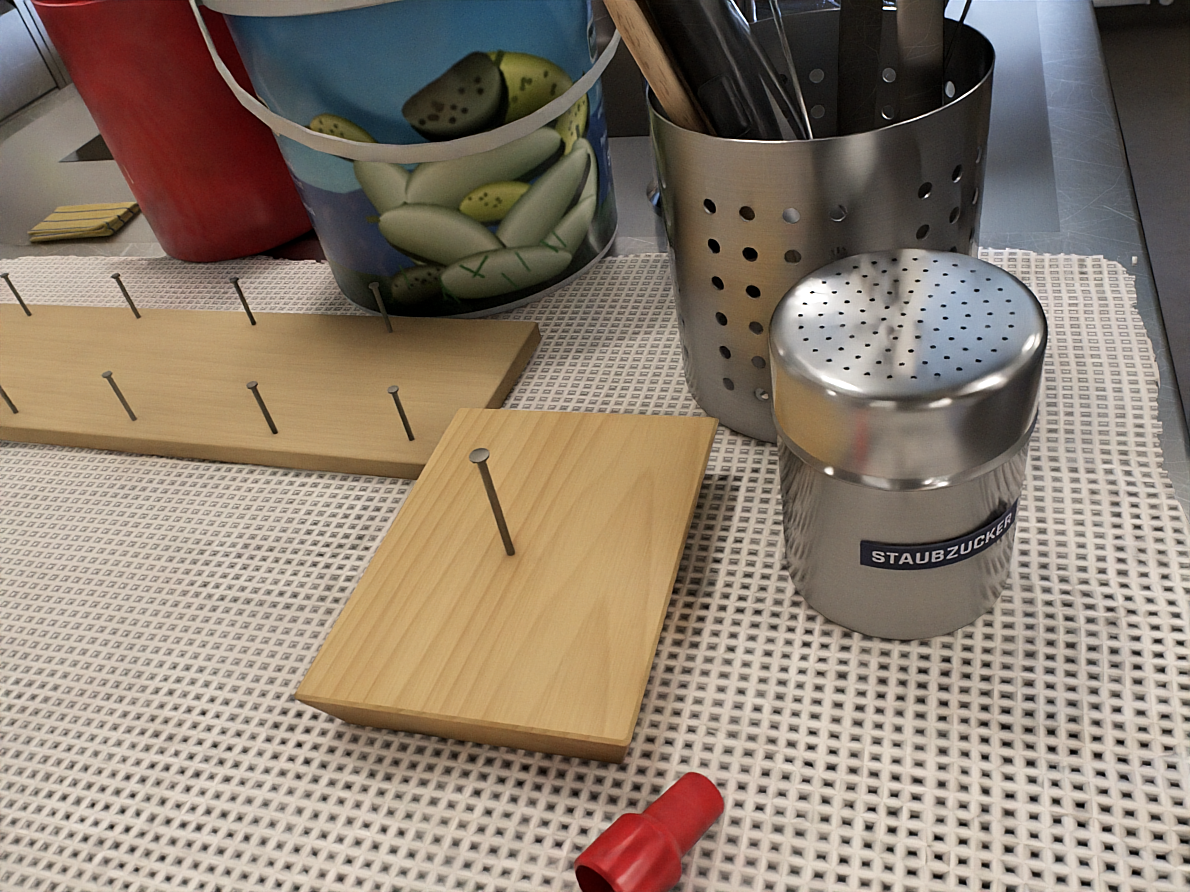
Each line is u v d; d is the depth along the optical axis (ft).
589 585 1.126
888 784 0.977
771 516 1.281
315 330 1.759
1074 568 1.137
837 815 0.962
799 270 1.180
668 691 1.104
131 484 1.571
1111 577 1.119
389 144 1.493
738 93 1.161
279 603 1.312
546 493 1.257
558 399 1.550
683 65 1.169
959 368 0.890
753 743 1.037
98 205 2.449
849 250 1.154
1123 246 1.616
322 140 1.491
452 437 1.379
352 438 1.495
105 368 1.783
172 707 1.214
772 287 1.208
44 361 1.841
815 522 1.042
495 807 1.031
